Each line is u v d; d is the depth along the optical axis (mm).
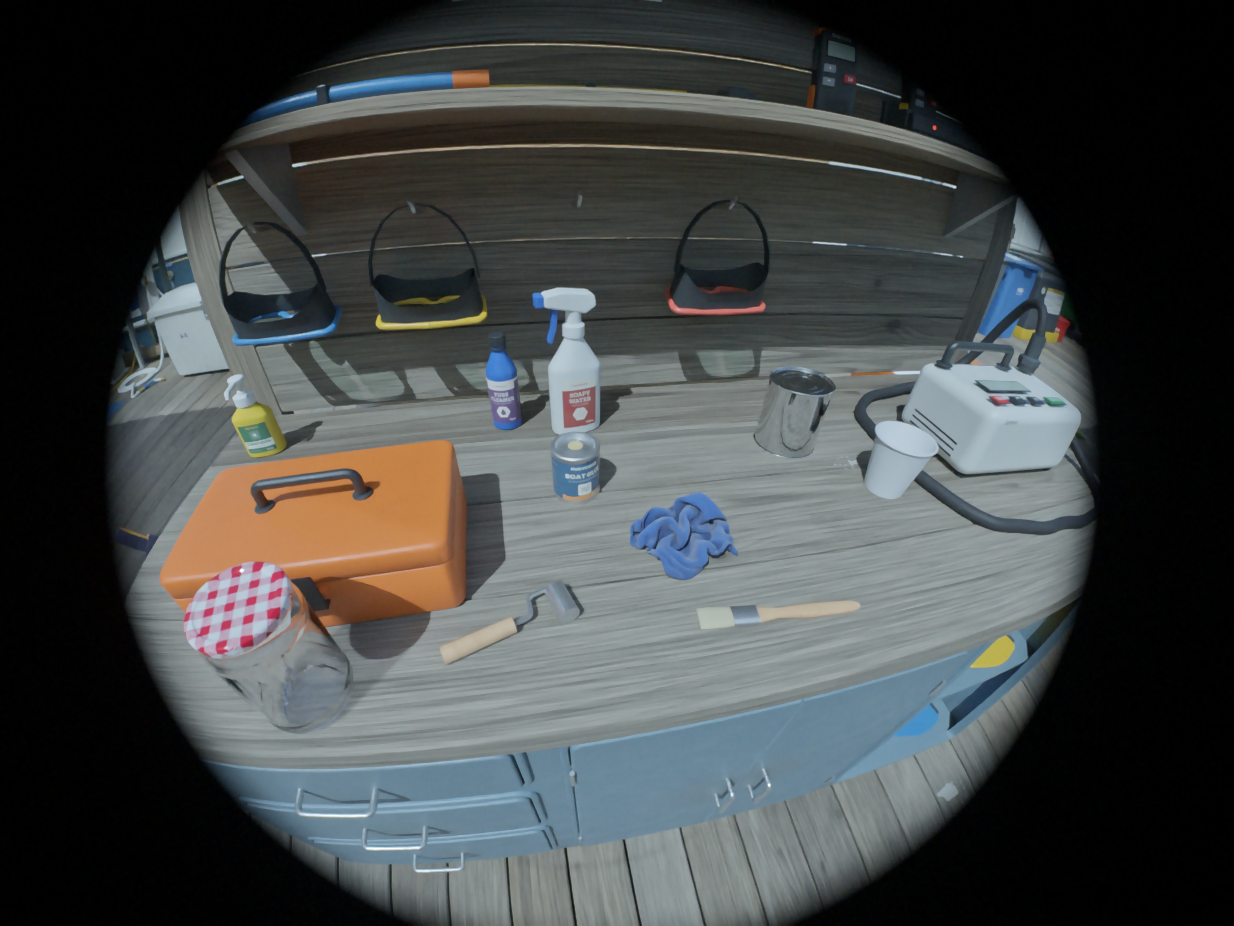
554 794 583
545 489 628
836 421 798
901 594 482
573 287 757
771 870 887
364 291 697
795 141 659
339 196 604
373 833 590
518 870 895
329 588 402
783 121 467
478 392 847
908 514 593
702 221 722
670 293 736
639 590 489
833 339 907
